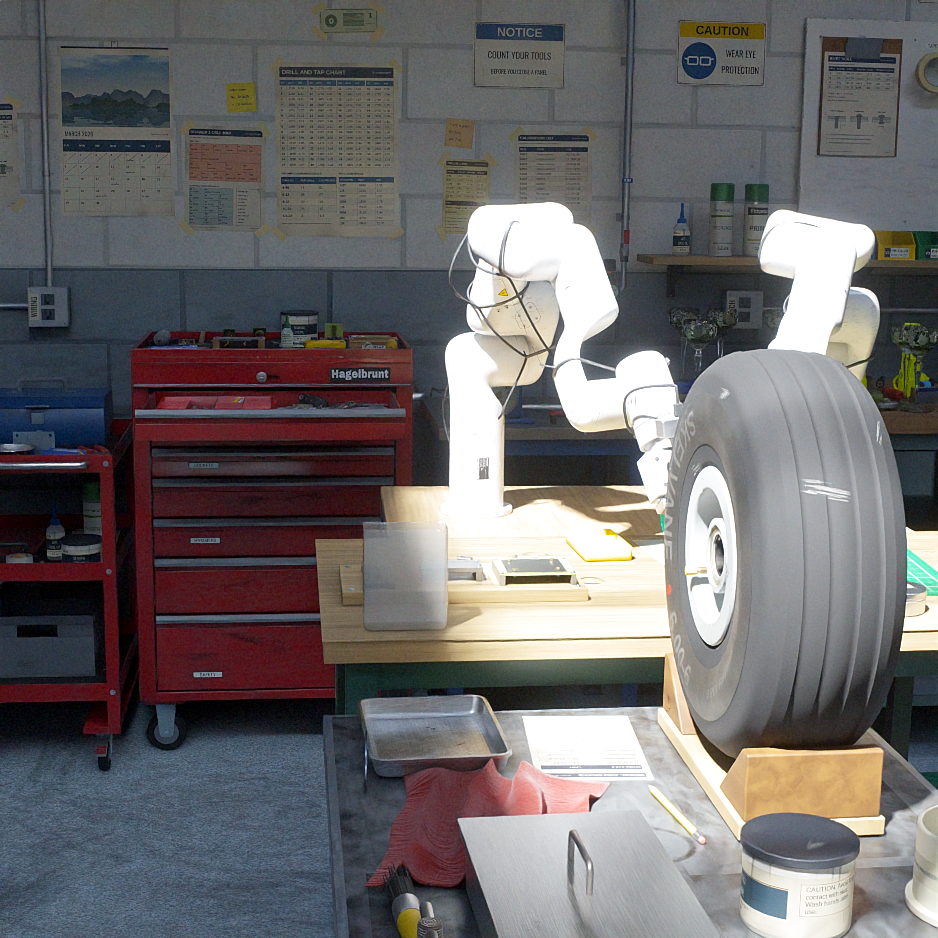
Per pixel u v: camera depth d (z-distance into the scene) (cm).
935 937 130.5
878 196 427.5
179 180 408.8
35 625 417.5
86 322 412.7
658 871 127.7
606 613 200.7
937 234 426.0
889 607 141.8
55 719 411.8
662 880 126.0
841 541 140.6
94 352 414.3
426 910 104.4
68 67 399.6
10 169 403.0
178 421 334.3
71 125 402.4
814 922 128.5
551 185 419.7
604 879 126.1
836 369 152.8
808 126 421.7
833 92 420.1
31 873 319.3
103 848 332.2
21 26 397.2
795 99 423.1
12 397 389.9
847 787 149.6
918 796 161.3
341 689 242.0
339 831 151.0
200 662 382.6
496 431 264.0
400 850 146.4
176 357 368.1
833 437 144.2
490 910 120.4
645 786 163.4
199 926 297.8
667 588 175.2
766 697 145.4
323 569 221.6
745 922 132.2
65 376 414.6
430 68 410.6
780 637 142.0
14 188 404.0
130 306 413.3
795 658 142.1
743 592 145.8
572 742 176.0
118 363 415.5
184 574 378.1
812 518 140.9
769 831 133.1
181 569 378.0
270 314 417.8
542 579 210.5
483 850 131.4
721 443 153.0
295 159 410.8
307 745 395.9
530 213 239.7
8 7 395.8
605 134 419.0
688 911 120.6
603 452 380.8
